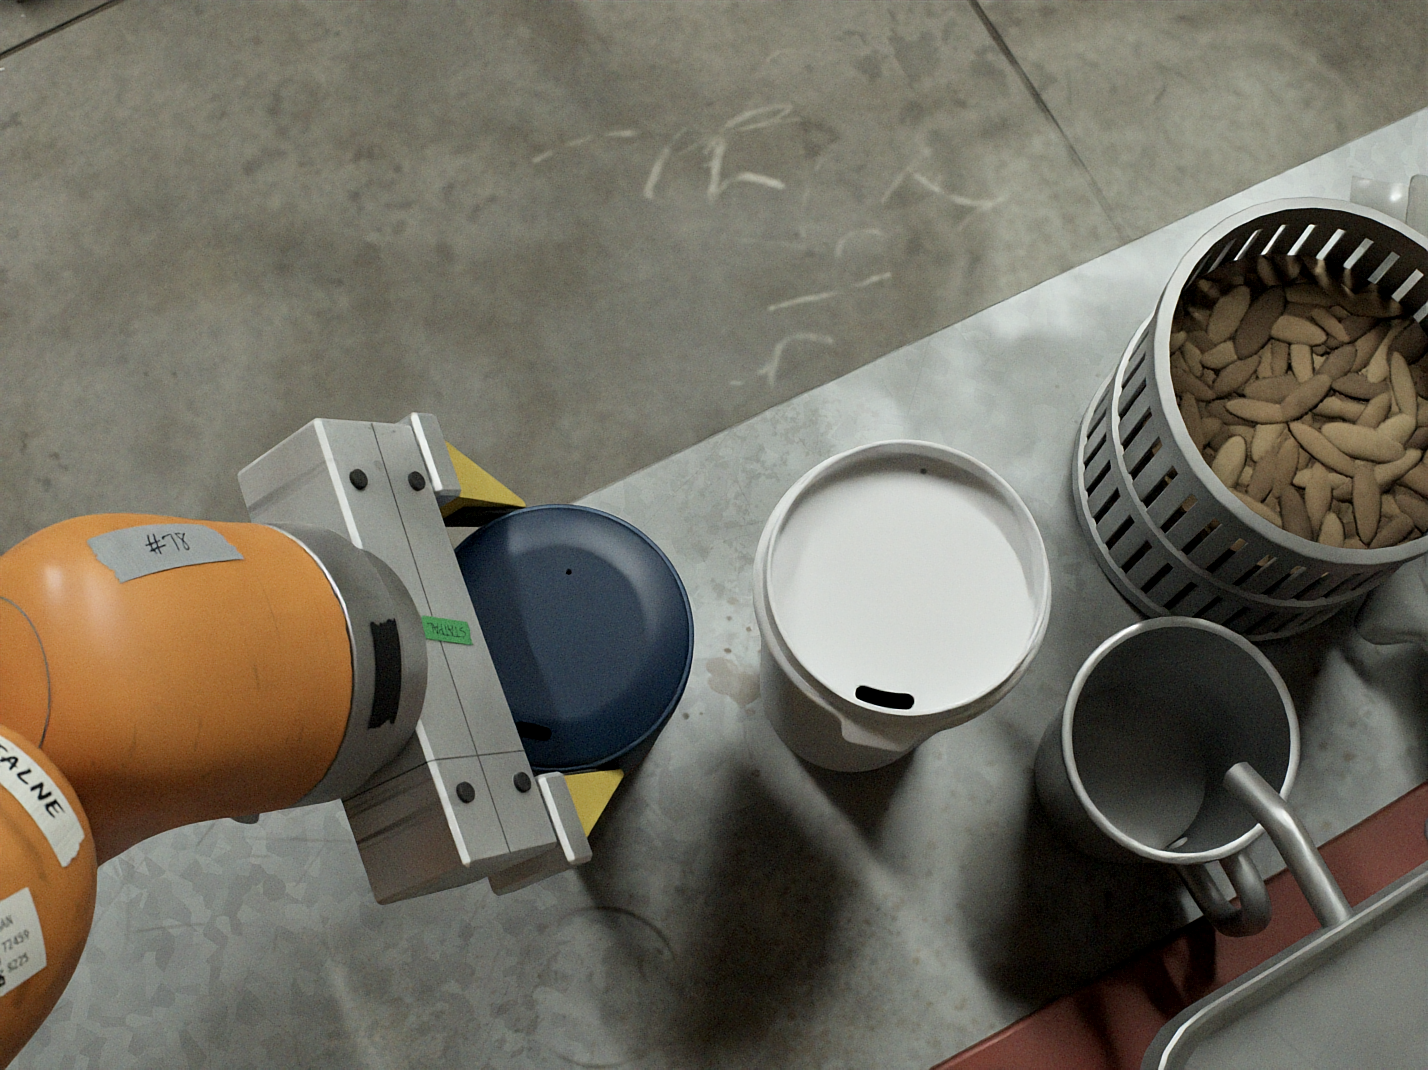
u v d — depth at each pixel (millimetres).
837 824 680
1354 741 693
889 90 1718
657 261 1662
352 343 1633
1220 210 754
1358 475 616
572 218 1672
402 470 519
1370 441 620
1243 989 518
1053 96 1723
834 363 1639
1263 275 636
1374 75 1745
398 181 1679
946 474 549
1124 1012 651
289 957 660
